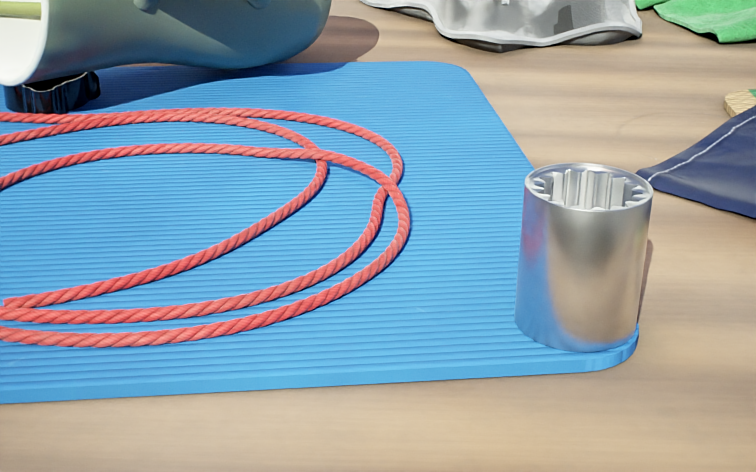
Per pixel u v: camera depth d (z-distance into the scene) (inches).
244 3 18.78
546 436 10.74
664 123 19.14
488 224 14.79
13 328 11.78
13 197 15.33
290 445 10.54
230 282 13.16
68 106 18.60
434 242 14.26
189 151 16.89
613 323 11.75
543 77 21.46
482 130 18.14
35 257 13.67
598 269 11.41
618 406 11.23
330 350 11.80
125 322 12.20
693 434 10.81
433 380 11.61
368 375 11.46
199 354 11.68
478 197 15.61
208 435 10.66
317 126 18.18
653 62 22.54
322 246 14.09
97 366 11.43
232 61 19.71
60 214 14.84
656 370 11.86
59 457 10.30
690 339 12.47
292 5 19.40
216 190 15.68
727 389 11.55
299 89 19.95
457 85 20.32
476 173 16.43
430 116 18.73
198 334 11.85
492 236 14.45
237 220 14.77
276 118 18.38
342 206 15.25
